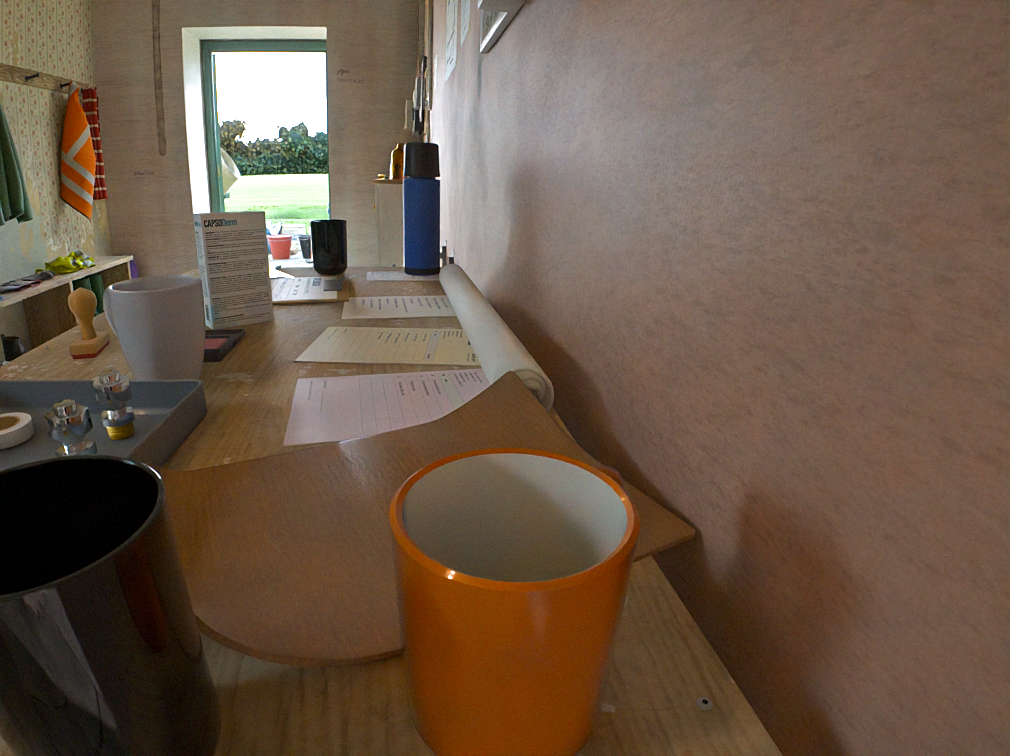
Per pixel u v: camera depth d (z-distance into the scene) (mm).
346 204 4244
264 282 729
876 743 181
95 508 167
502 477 217
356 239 4347
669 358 361
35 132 2912
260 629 218
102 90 3607
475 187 1254
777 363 252
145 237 4019
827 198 215
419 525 197
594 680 169
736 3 263
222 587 254
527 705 157
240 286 707
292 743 183
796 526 239
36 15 2732
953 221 157
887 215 185
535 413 438
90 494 165
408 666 177
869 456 197
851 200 202
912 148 171
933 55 156
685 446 342
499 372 481
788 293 243
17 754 117
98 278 3521
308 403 482
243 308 717
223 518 309
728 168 285
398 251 3377
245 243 696
